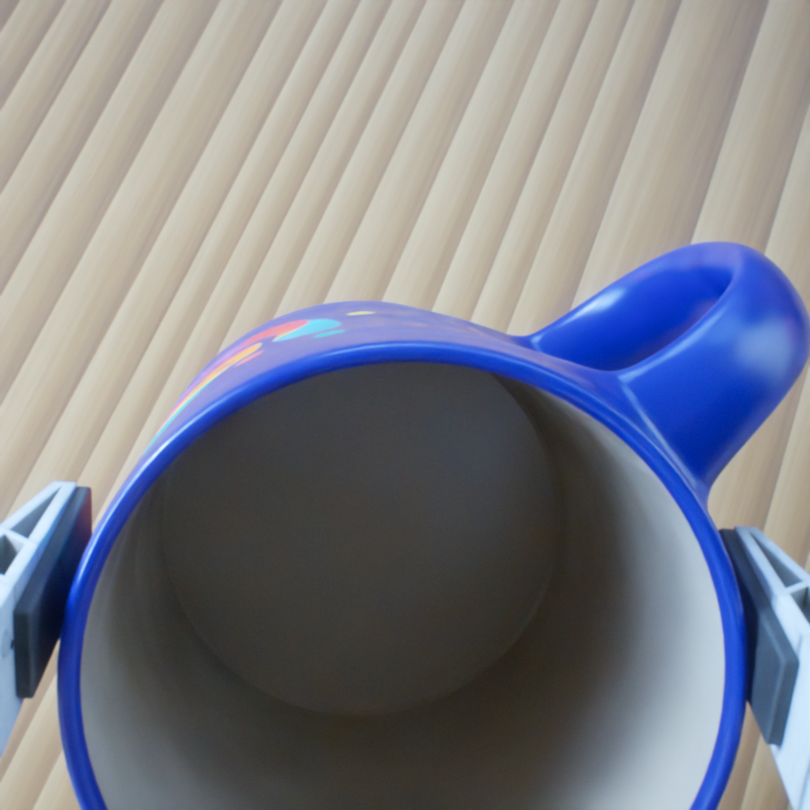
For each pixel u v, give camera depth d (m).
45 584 0.152
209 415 0.148
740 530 0.176
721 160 0.355
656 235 0.346
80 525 0.170
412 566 0.248
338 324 0.185
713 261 0.198
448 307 0.335
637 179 0.351
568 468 0.234
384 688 0.250
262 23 0.355
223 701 0.230
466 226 0.342
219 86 0.348
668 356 0.167
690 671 0.171
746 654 0.157
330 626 0.248
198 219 0.336
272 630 0.247
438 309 0.334
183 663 0.225
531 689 0.229
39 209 0.332
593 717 0.201
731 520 0.325
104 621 0.171
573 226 0.345
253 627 0.247
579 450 0.212
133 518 0.181
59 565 0.159
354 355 0.149
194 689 0.222
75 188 0.335
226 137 0.343
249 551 0.245
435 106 0.352
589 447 0.199
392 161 0.346
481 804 0.204
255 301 0.330
